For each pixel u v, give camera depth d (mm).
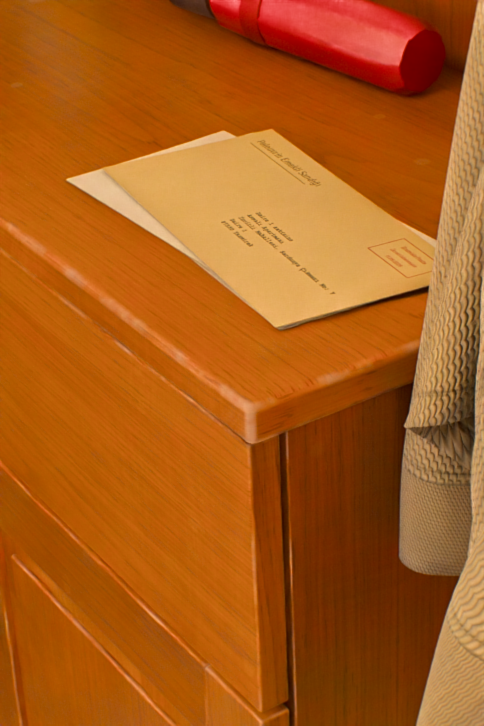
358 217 948
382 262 901
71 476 1009
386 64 1083
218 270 901
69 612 1096
